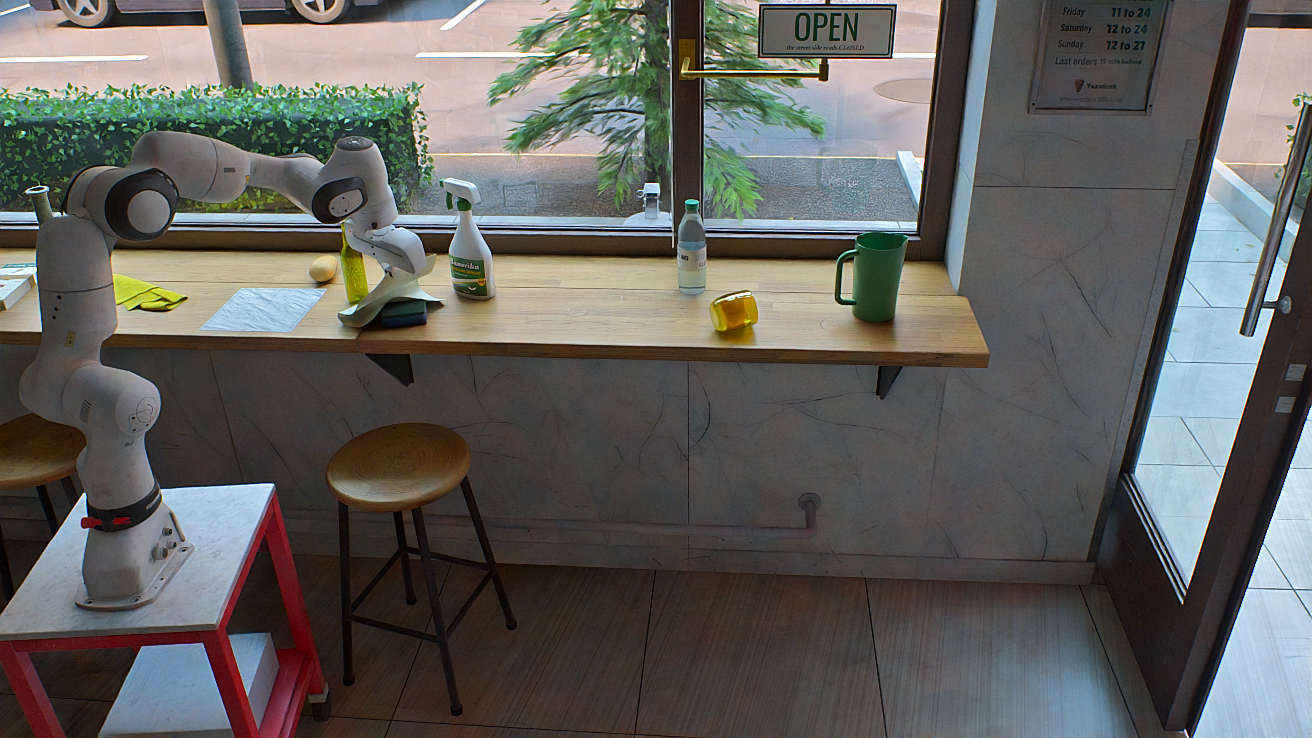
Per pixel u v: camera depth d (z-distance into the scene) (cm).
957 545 264.2
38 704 174.5
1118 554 256.2
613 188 511.3
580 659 247.3
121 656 249.7
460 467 218.2
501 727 229.8
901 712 231.1
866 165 535.6
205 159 168.8
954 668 242.3
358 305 211.0
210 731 190.0
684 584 270.0
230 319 225.4
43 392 163.6
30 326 224.5
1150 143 209.3
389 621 259.6
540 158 554.9
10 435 232.1
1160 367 243.2
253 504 196.3
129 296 234.8
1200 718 217.6
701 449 255.8
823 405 246.7
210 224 259.8
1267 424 183.2
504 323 221.4
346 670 238.9
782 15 208.1
